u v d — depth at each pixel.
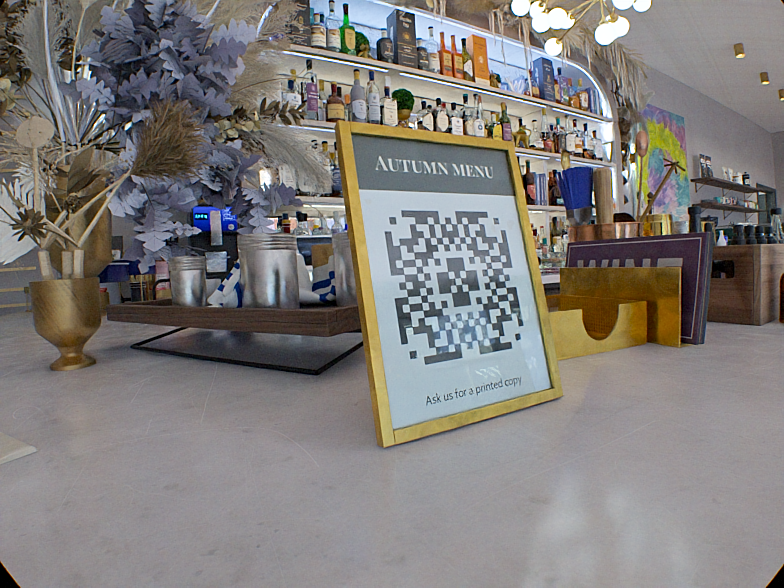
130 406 0.335
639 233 0.630
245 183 1.796
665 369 0.365
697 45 3.477
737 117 5.274
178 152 0.551
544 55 2.816
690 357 0.398
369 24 2.365
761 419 0.234
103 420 0.301
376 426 0.248
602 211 0.641
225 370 0.456
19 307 1.604
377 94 2.125
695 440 0.221
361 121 2.080
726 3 2.717
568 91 3.082
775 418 0.232
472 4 2.226
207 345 0.616
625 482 0.187
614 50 2.899
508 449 0.234
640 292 0.487
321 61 2.033
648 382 0.333
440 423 0.261
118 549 0.151
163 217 1.099
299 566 0.145
